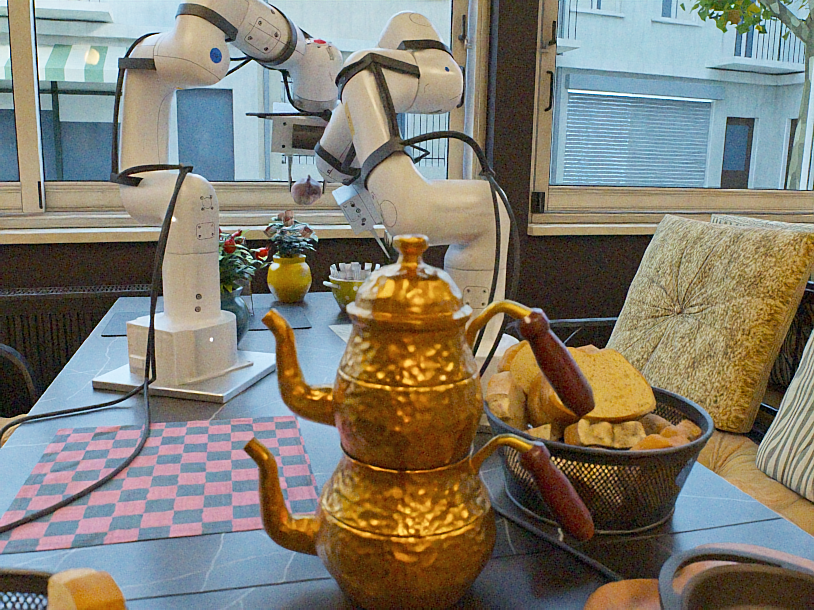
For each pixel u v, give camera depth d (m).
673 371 1.596
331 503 0.493
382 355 0.459
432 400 0.455
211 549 0.569
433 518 0.467
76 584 0.329
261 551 0.568
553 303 2.334
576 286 2.349
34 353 1.742
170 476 0.697
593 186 2.373
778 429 1.296
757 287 1.488
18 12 1.748
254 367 1.035
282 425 0.841
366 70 0.849
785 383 1.832
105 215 1.911
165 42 0.942
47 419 0.842
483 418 0.846
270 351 1.170
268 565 0.549
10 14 1.743
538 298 2.312
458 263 0.868
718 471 1.408
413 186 0.800
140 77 0.986
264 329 1.314
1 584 0.379
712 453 1.433
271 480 0.516
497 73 2.113
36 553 0.553
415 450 0.460
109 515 0.616
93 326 1.778
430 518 0.466
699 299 1.614
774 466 1.269
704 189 2.510
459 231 0.835
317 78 1.120
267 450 0.518
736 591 0.457
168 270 0.970
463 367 0.473
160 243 0.861
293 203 2.108
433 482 0.473
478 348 0.790
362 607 0.496
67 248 1.838
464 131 2.254
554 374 0.487
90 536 0.580
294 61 1.066
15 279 1.813
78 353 1.131
